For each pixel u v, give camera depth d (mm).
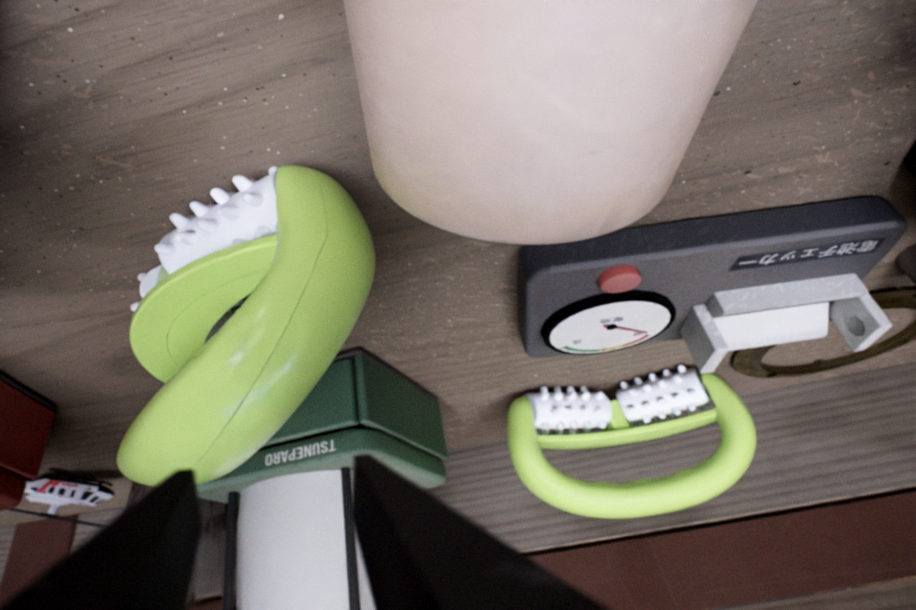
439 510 53
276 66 160
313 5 146
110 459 412
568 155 110
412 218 224
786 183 233
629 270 232
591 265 232
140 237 214
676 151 123
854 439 431
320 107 174
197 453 157
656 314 264
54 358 281
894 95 197
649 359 373
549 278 235
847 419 441
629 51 90
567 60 91
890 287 326
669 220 245
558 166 112
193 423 147
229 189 198
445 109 105
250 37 151
